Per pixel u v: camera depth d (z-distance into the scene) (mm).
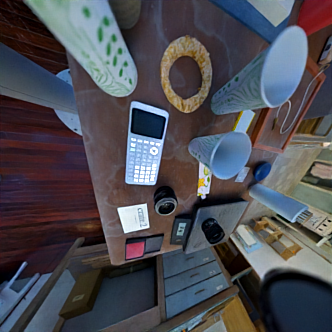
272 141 268
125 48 98
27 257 990
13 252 925
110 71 97
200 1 129
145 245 283
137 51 131
